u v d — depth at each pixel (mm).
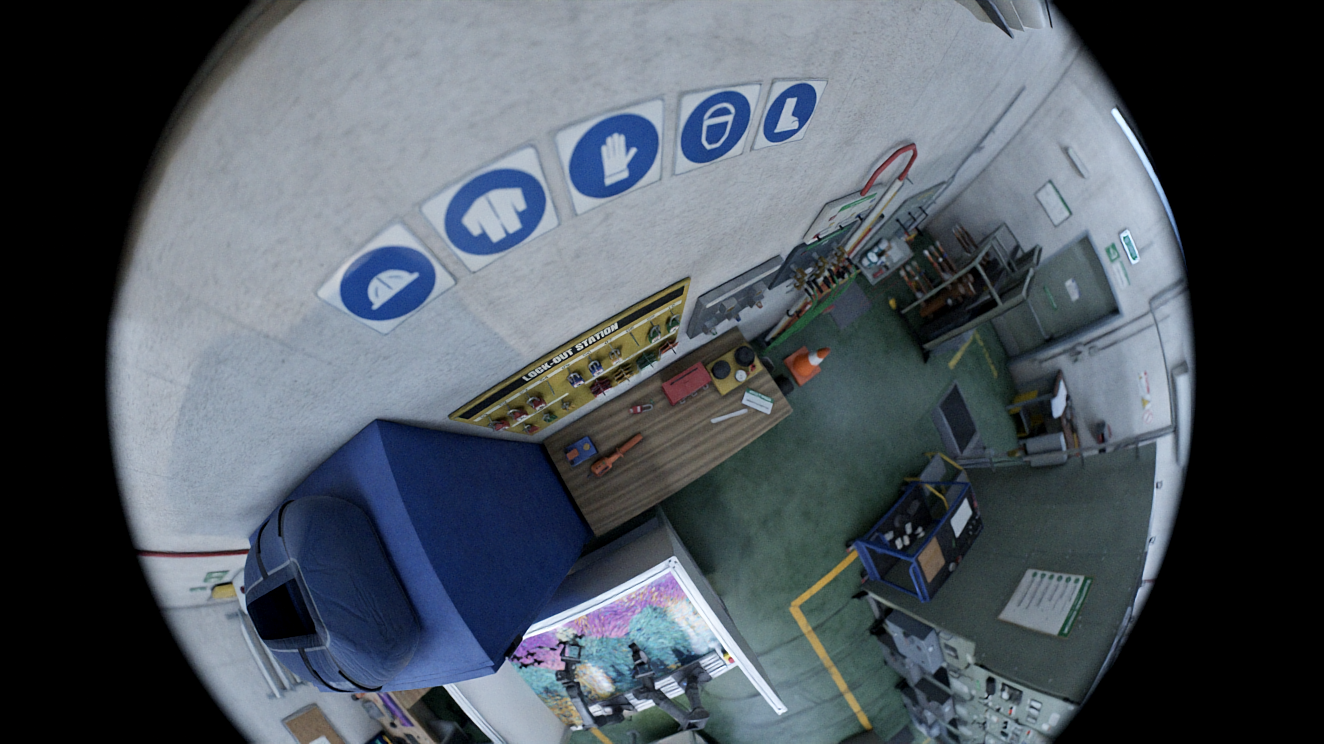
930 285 2579
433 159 222
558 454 1563
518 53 174
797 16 214
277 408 282
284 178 116
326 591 269
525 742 856
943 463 2391
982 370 2663
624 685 1309
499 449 1081
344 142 141
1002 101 532
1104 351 1006
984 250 1685
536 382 842
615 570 1201
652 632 1415
